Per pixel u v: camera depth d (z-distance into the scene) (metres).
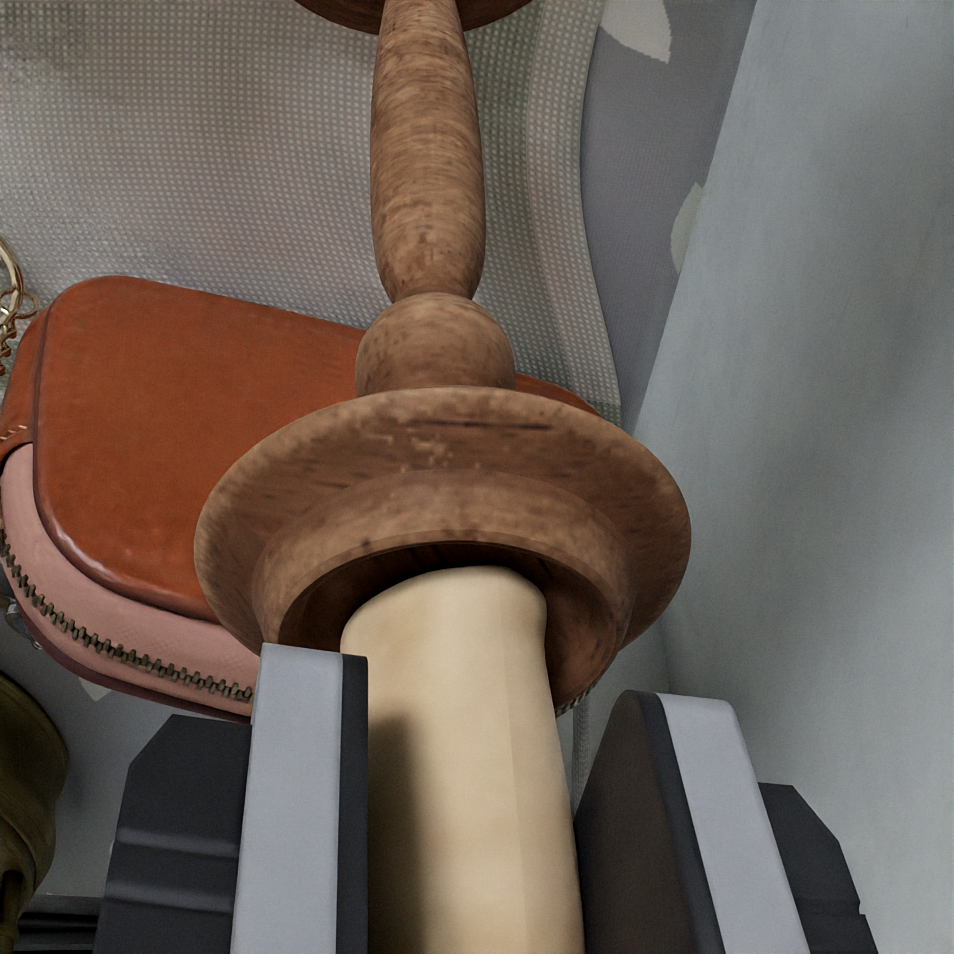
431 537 0.098
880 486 0.542
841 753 0.565
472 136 0.148
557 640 0.114
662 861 0.078
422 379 0.121
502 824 0.090
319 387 0.248
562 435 0.101
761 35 0.711
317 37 0.224
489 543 0.099
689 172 0.250
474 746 0.094
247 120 0.235
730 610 0.727
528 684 0.100
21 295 0.247
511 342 0.277
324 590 0.107
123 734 0.378
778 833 0.085
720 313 0.771
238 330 0.250
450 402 0.098
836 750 0.570
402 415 0.099
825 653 0.590
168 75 0.228
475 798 0.091
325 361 0.253
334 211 0.251
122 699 0.365
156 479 0.220
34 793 0.350
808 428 0.626
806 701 0.609
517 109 0.237
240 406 0.237
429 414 0.099
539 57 0.229
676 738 0.085
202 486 0.223
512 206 0.252
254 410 0.238
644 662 0.848
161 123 0.234
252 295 0.264
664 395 0.886
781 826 0.086
